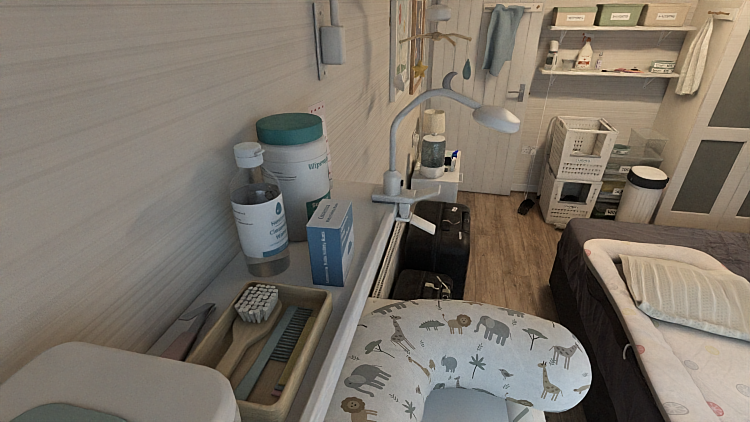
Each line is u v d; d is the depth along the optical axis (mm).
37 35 262
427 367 634
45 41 267
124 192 344
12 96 251
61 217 291
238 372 358
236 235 533
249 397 335
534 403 629
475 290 2553
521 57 3156
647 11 2775
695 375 1161
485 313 718
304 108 720
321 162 521
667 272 1482
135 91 345
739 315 1336
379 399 533
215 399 212
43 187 276
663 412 1021
